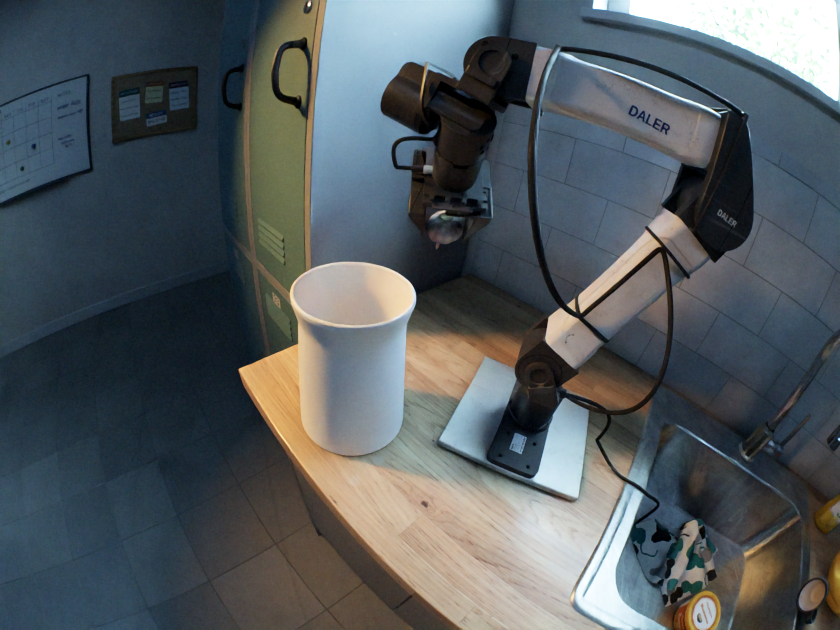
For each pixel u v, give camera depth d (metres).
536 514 0.322
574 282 0.652
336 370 0.299
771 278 0.342
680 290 0.488
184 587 0.631
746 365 0.408
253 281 0.777
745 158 0.158
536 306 0.740
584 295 0.326
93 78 0.940
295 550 0.889
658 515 0.450
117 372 1.319
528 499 0.340
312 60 0.339
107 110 1.142
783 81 0.198
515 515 0.321
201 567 0.722
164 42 1.175
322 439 0.358
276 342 0.783
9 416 0.723
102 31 0.786
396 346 0.319
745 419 0.417
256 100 0.488
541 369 0.349
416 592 0.238
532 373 0.357
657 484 0.491
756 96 0.259
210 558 0.764
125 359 1.413
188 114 1.592
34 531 0.411
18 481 0.519
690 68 0.331
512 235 0.726
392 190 0.546
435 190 0.374
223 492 1.004
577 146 0.547
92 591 0.407
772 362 0.362
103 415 1.074
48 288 1.253
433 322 0.637
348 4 0.304
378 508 0.315
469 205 0.379
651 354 0.563
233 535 0.870
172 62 1.304
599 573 0.248
